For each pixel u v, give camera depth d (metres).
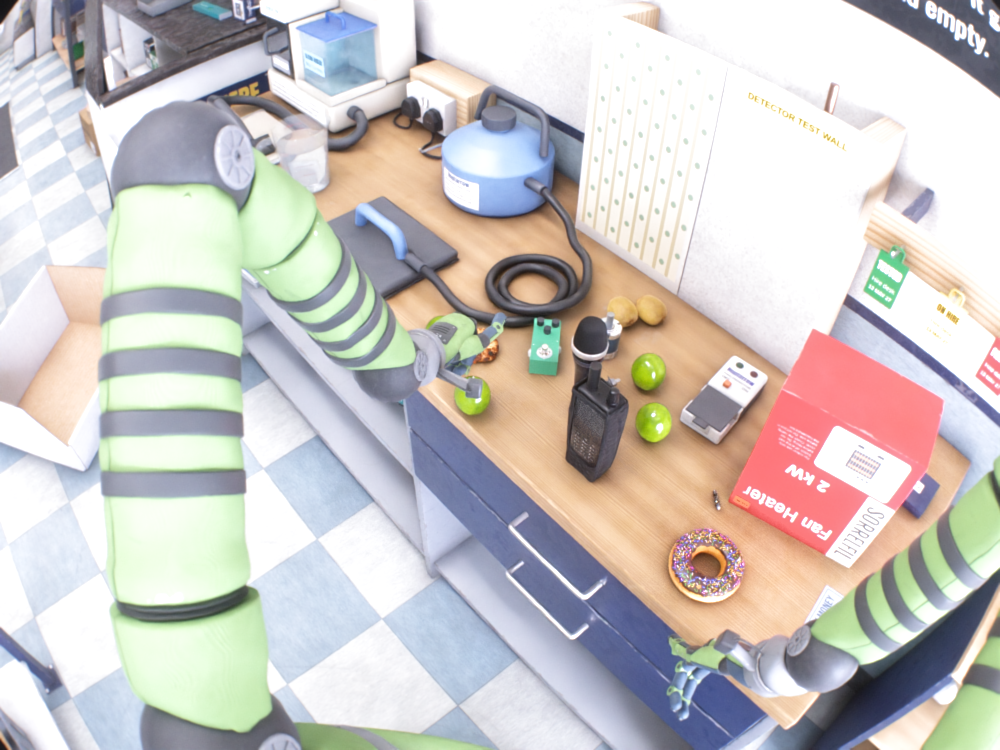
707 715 0.986
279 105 1.717
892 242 0.837
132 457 0.382
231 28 2.126
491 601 1.715
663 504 1.002
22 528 1.842
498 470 1.111
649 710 1.529
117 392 0.388
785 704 0.800
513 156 1.356
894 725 1.145
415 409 1.258
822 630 0.590
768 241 1.063
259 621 0.423
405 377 0.755
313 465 2.062
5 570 1.731
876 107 0.902
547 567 1.051
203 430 0.398
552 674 1.591
